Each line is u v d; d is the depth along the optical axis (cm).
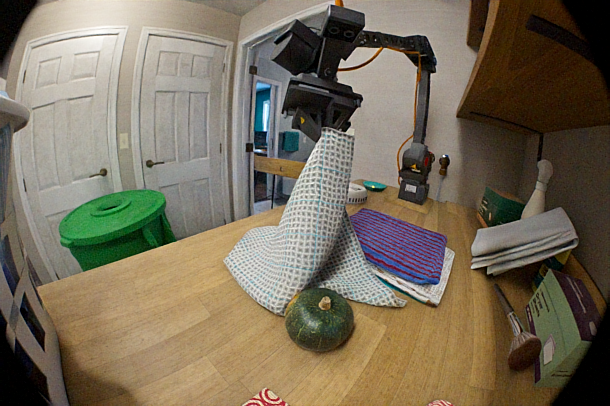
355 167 96.8
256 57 147.0
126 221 59.8
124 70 77.0
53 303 8.0
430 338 15.1
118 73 73.6
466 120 56.2
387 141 82.6
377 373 12.3
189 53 110.3
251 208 195.2
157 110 109.4
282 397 10.4
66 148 58.9
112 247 52.6
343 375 12.6
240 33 132.6
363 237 32.0
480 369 8.5
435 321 17.3
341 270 27.2
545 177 17.5
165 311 17.0
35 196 40.5
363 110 86.4
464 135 58.5
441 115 63.1
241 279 23.5
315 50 23.3
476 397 5.6
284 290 19.8
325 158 22.8
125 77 79.9
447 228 43.4
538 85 10.5
